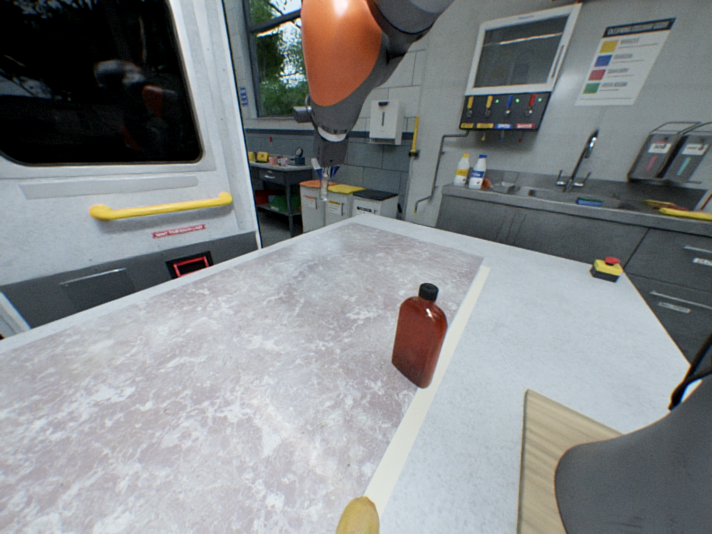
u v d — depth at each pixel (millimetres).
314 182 2651
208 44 754
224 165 909
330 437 373
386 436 378
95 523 278
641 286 1187
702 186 1288
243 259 903
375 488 322
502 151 1749
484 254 1059
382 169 2378
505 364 520
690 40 1155
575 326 646
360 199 2235
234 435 368
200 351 508
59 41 645
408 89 1977
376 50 365
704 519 192
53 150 692
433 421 405
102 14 4739
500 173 1790
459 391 457
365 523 262
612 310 722
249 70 3046
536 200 1294
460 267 926
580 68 1391
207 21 734
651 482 229
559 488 309
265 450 353
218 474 325
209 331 561
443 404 432
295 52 12810
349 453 355
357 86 393
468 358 530
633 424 416
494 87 1403
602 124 1419
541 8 1396
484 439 383
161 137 5176
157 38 3892
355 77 377
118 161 807
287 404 416
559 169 1602
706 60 1150
